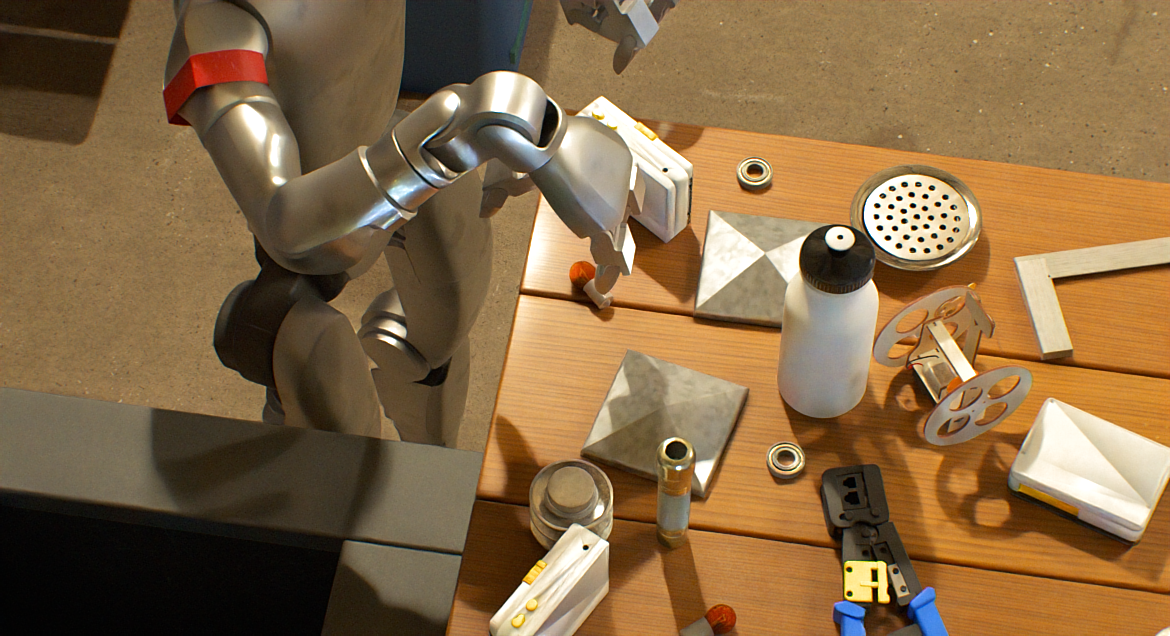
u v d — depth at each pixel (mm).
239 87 2111
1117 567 2104
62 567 2432
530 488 2096
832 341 2083
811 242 2051
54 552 2412
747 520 2128
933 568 2103
